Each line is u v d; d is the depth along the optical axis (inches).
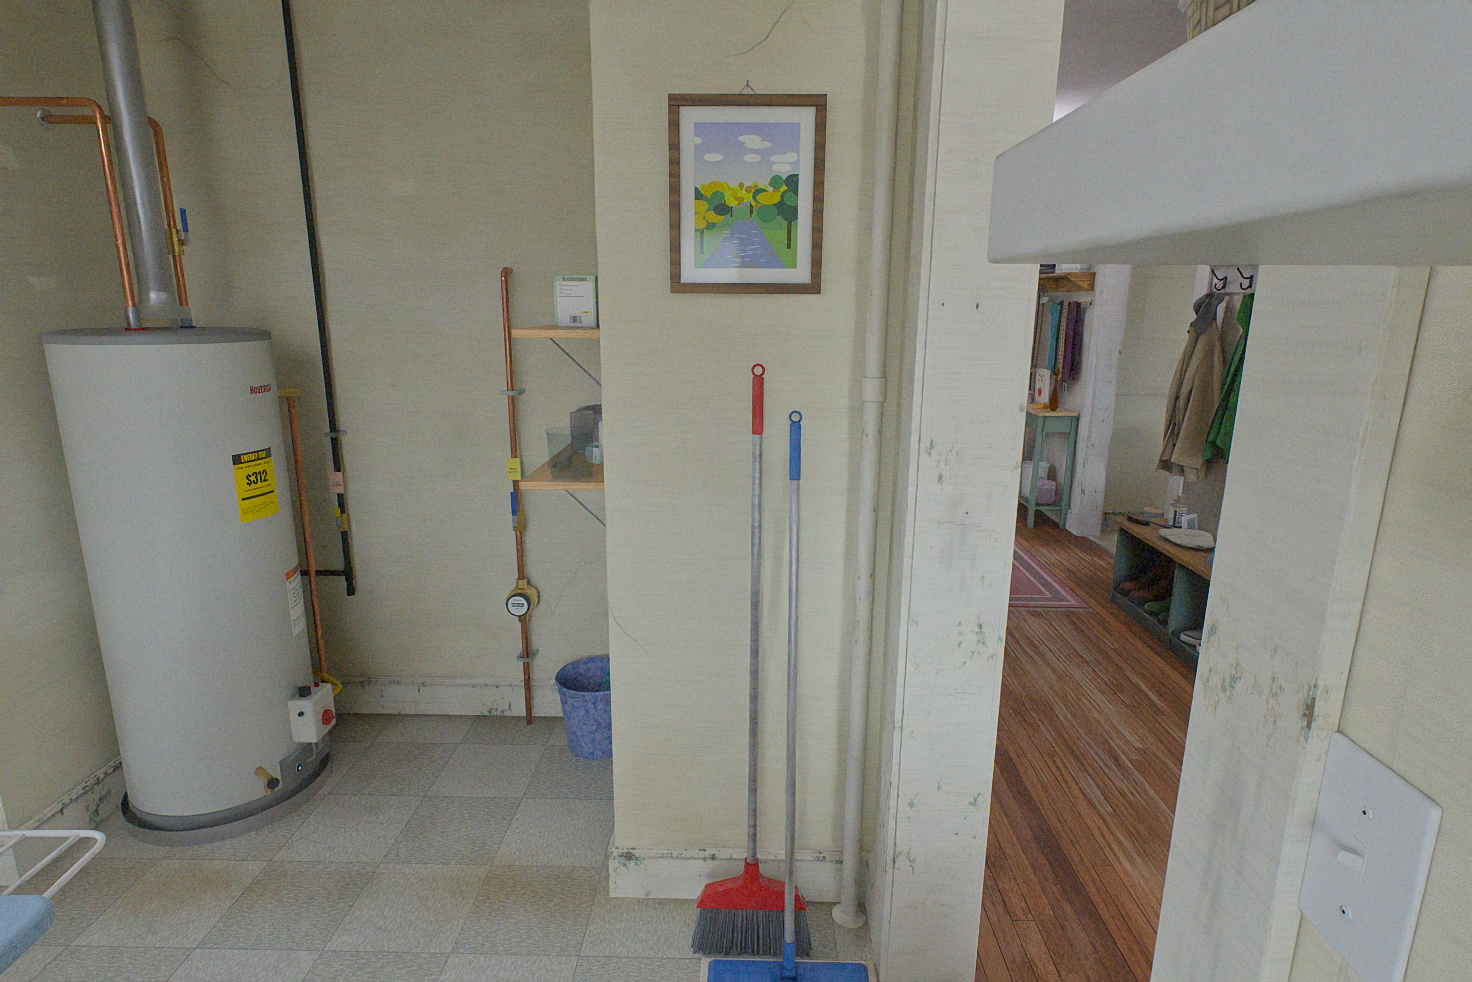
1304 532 17.62
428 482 110.49
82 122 85.66
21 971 72.79
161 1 97.35
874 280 65.05
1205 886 21.25
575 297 76.76
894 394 70.25
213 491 84.06
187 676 86.06
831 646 75.87
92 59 91.83
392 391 107.69
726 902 74.28
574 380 106.80
